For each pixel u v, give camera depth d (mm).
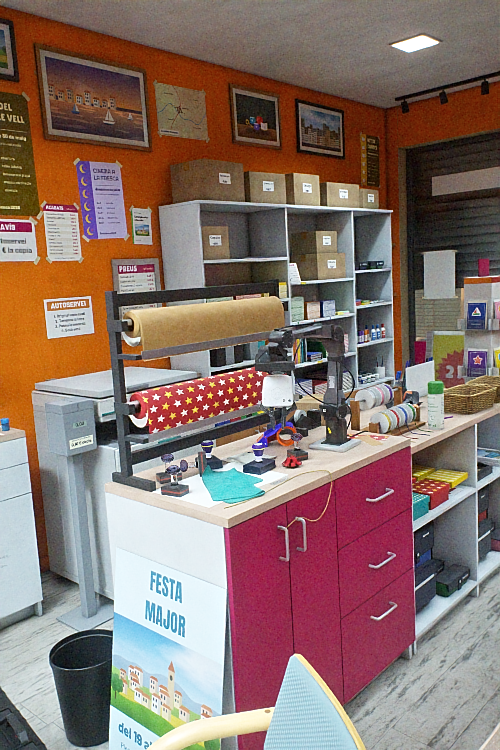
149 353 2044
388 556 2450
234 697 1894
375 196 5343
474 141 5573
